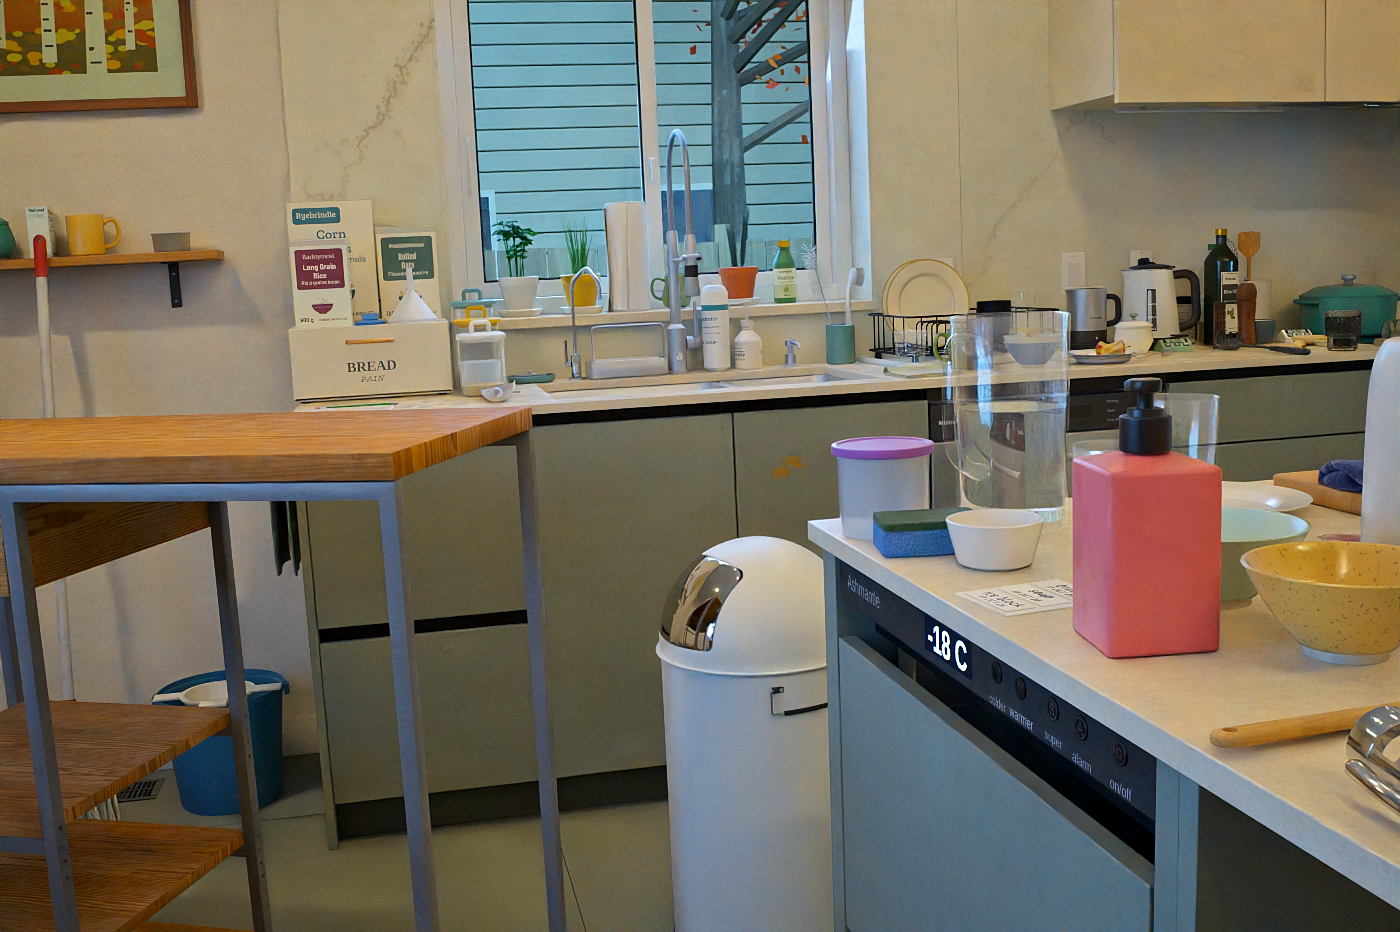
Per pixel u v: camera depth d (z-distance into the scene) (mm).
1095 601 905
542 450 2813
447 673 2831
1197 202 3762
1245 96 3358
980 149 3599
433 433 1787
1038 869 953
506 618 2895
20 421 2248
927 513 1253
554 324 3389
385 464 1616
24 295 3134
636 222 3430
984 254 3641
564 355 3361
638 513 2877
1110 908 852
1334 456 3245
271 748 3089
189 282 3213
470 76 3437
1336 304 3640
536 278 3415
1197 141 3738
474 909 2539
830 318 3524
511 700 2870
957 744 1085
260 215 3229
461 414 2017
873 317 3481
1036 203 3655
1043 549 1225
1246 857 758
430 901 1697
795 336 3554
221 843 2265
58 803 1816
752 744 2181
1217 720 763
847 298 3493
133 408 3222
